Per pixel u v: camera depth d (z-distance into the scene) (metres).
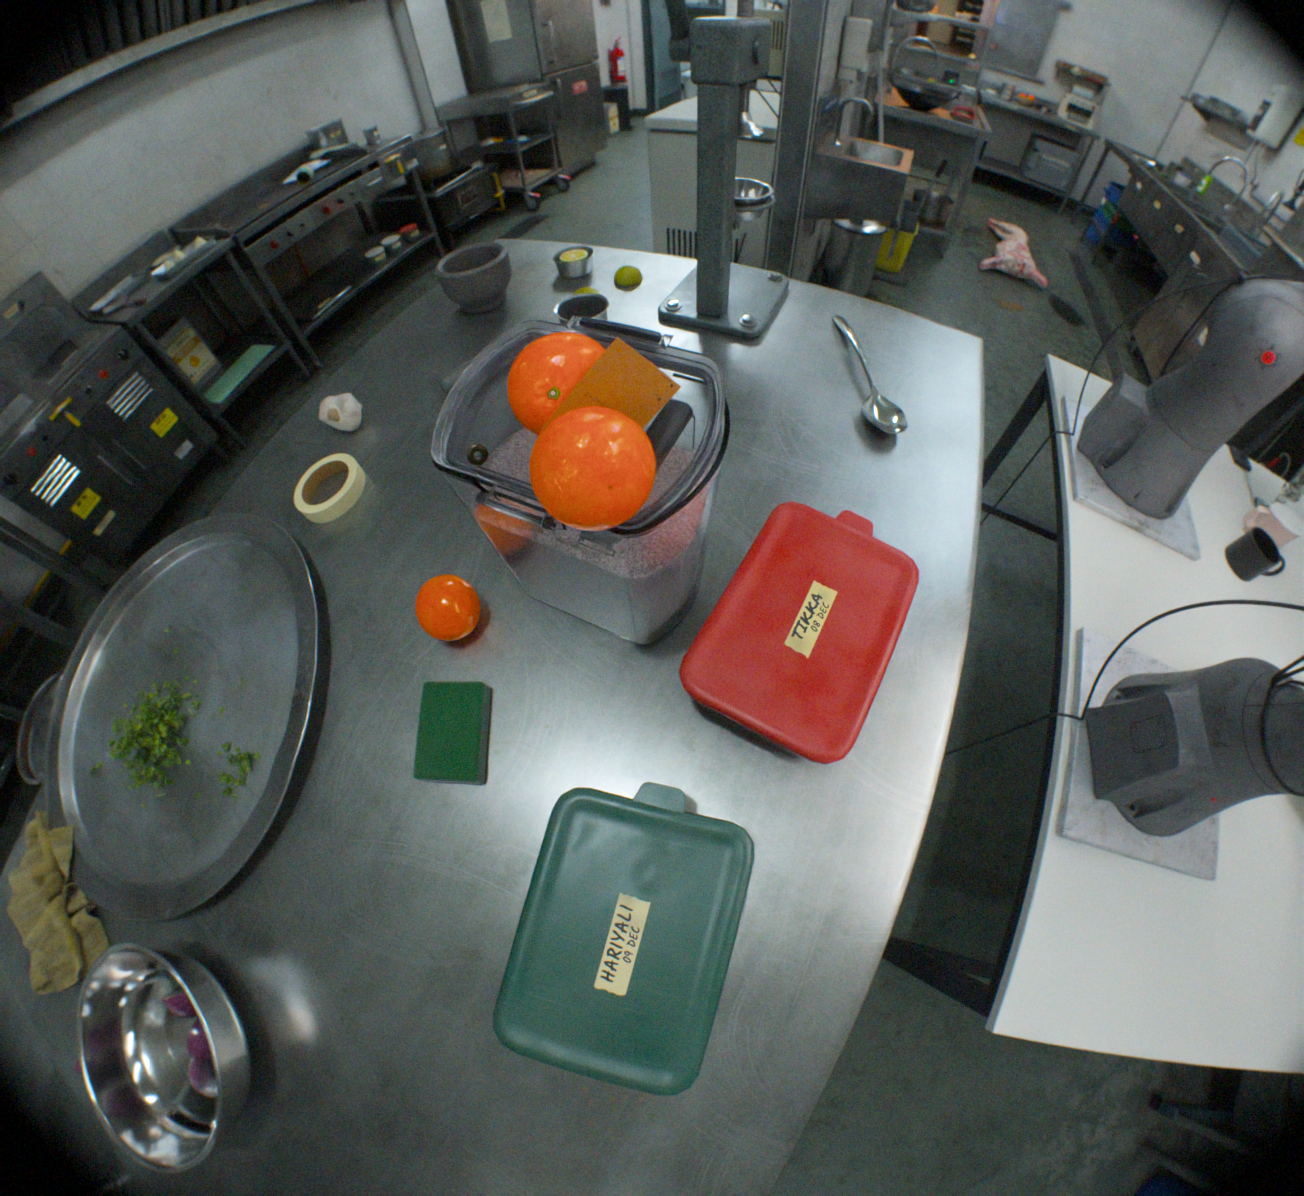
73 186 1.023
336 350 2.284
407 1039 0.304
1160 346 1.808
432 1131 0.264
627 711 0.444
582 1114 0.278
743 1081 0.290
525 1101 0.283
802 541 0.421
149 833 0.375
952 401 0.622
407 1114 0.270
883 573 0.404
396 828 0.395
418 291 2.507
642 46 3.746
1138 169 1.983
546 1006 0.263
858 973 0.327
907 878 0.361
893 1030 0.906
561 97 2.591
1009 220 3.027
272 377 2.241
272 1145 0.237
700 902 0.296
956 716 1.283
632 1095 0.287
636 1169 0.253
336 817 0.398
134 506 1.495
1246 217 1.444
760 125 1.515
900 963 0.673
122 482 1.412
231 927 0.339
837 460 0.571
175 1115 0.223
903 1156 0.732
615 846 0.315
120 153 1.123
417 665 0.470
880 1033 0.906
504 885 0.374
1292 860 0.395
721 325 0.686
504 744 0.432
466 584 0.460
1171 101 2.107
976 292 2.356
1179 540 0.655
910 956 0.657
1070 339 2.172
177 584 0.531
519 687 0.457
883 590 0.397
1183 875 0.427
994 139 3.295
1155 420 0.599
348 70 1.833
